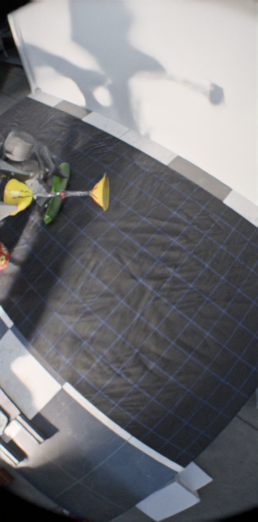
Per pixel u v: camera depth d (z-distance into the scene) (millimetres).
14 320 571
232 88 438
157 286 606
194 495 778
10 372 519
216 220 672
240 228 663
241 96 441
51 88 892
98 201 349
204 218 674
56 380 519
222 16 288
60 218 679
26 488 838
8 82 2387
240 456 971
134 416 488
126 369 533
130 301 593
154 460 440
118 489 400
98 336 561
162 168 740
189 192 706
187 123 625
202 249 641
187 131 652
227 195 704
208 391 509
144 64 526
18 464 409
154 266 625
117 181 722
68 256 636
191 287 604
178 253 637
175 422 481
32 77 875
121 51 522
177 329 567
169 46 432
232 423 1064
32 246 648
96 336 561
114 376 526
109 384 518
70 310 584
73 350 548
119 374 528
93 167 745
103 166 746
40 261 631
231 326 566
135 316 580
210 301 591
